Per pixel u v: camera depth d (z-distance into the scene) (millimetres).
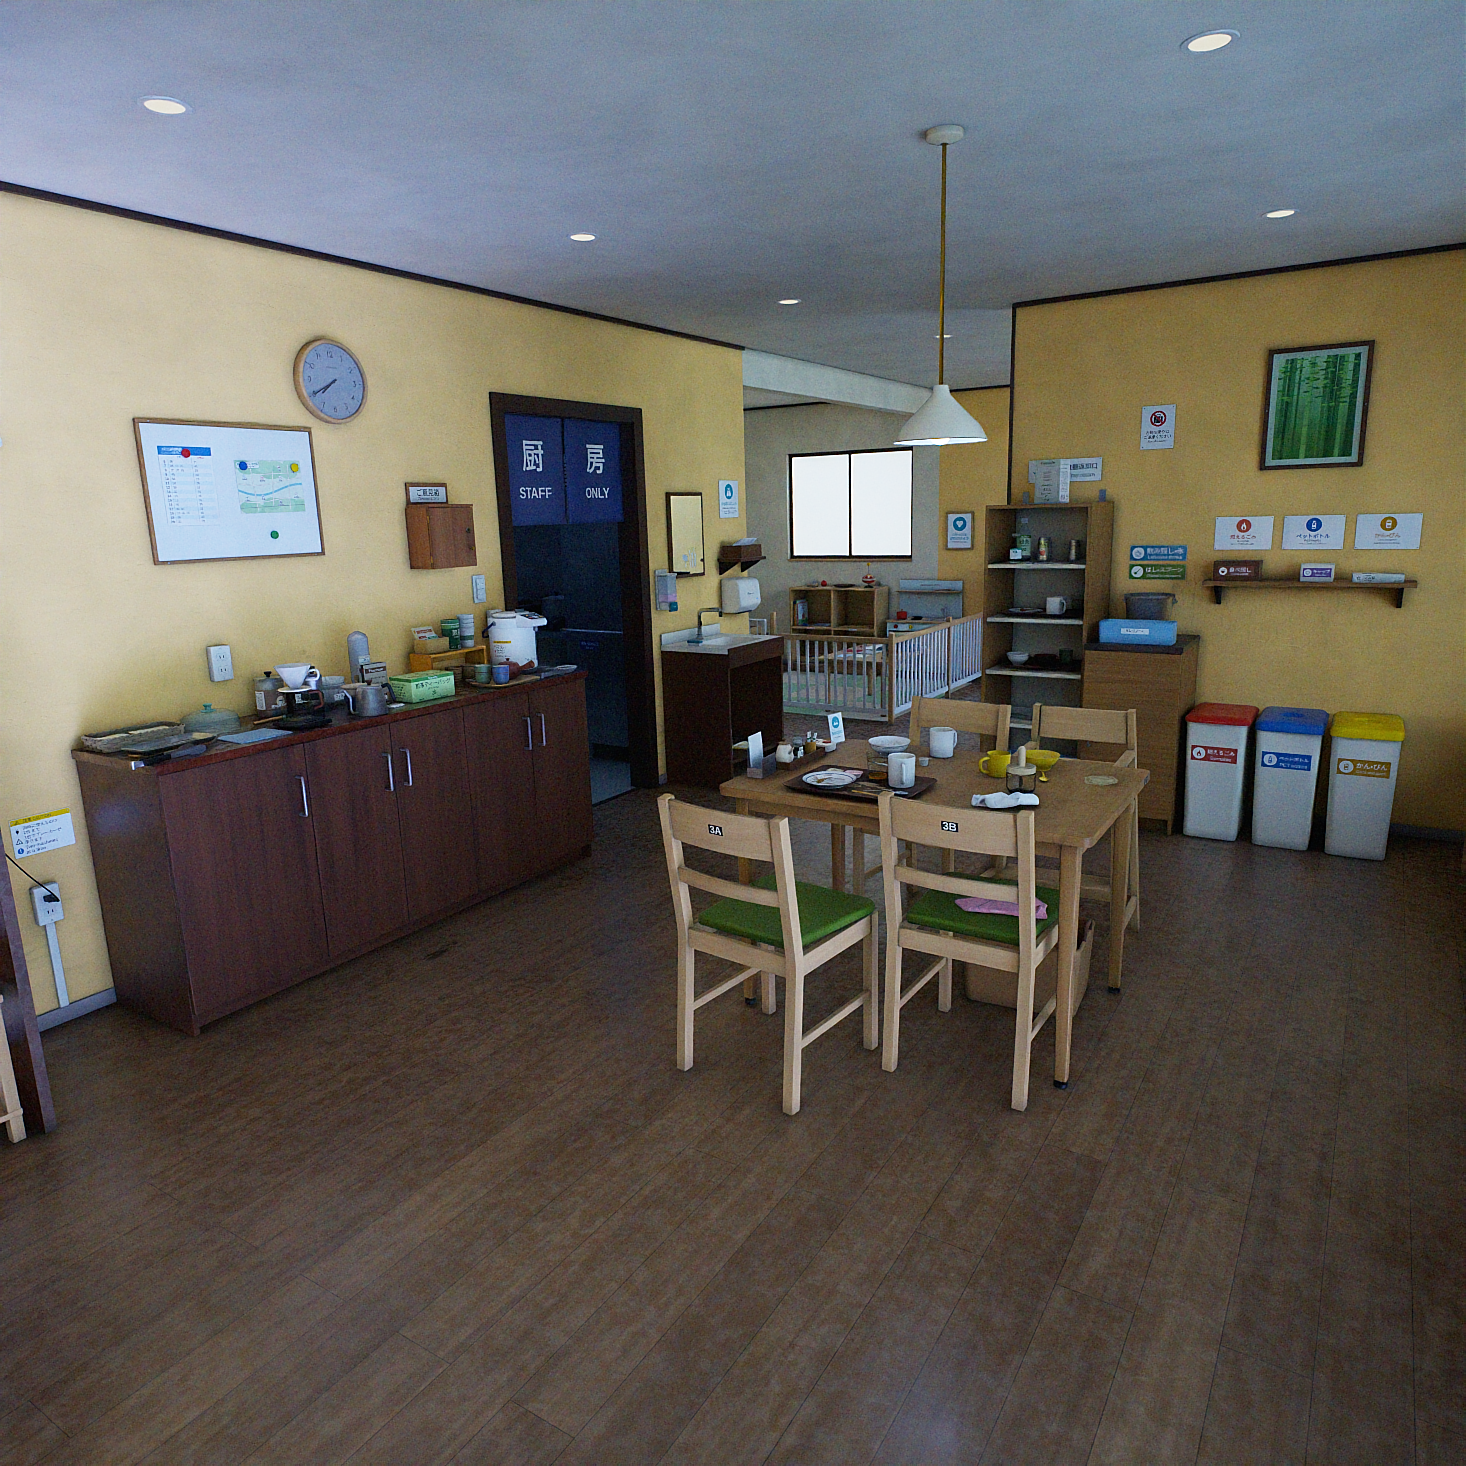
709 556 6089
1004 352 6720
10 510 2989
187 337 3376
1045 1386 1800
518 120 2550
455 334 4321
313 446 3804
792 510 9928
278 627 3750
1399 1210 2215
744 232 3637
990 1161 2420
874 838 4801
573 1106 2695
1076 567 4734
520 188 3078
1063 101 2530
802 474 9817
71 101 2359
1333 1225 2175
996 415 8659
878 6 2022
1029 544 5050
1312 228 3809
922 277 4438
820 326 5561
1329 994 3178
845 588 9392
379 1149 2535
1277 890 4027
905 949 3590
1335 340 4401
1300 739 4368
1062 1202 2271
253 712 3697
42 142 2603
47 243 3008
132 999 3299
